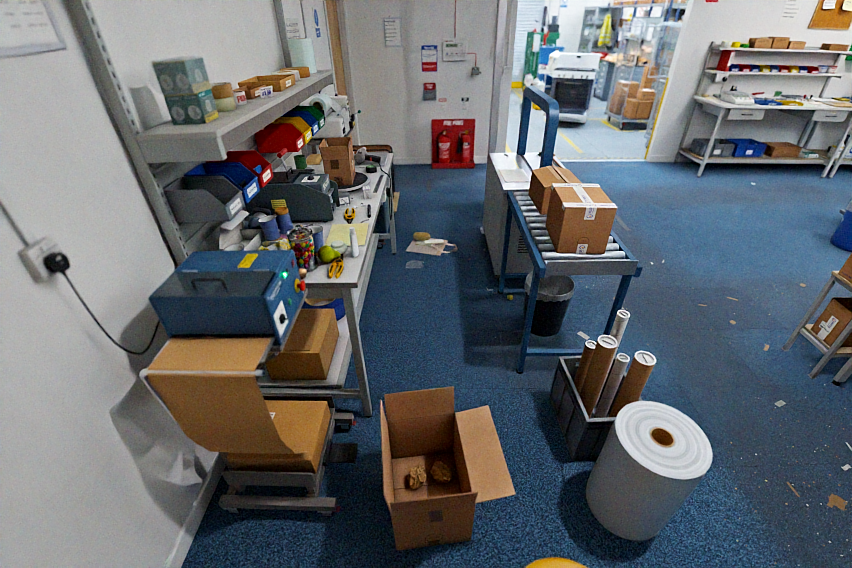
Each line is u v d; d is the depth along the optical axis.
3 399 0.897
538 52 9.654
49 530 0.999
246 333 1.246
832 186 4.709
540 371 2.345
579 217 1.802
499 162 3.102
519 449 1.928
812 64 4.738
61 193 1.057
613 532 1.588
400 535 1.485
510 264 2.975
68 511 1.059
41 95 0.991
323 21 3.668
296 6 2.931
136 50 1.328
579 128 7.207
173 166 1.484
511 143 6.438
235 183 1.555
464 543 1.584
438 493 1.755
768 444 1.892
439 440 1.850
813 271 3.150
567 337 2.583
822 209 4.150
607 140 6.503
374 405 2.171
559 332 2.625
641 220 3.989
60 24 1.036
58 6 1.027
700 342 2.506
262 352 1.190
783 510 1.630
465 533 1.544
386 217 3.528
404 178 5.163
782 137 5.280
